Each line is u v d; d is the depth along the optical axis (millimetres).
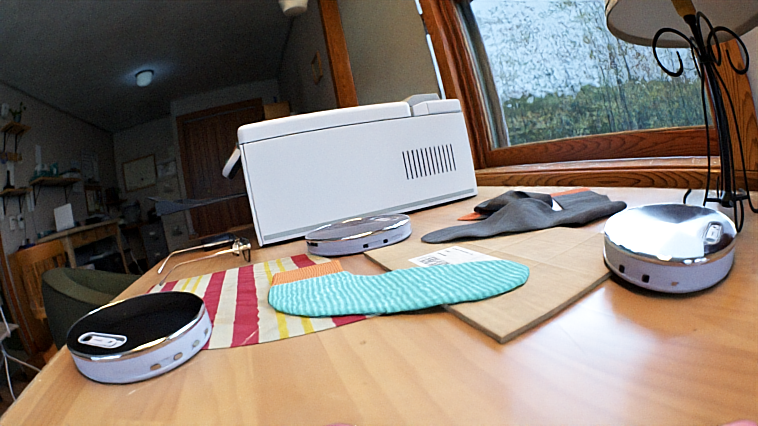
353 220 502
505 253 261
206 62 3231
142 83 2809
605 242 173
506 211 360
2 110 1077
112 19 1551
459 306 186
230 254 525
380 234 385
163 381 141
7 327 648
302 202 544
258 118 4467
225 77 3927
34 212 1819
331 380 142
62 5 932
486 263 237
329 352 170
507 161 950
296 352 175
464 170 631
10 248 1262
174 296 239
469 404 104
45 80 1629
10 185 1252
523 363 119
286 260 413
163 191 4147
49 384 96
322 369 153
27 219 1659
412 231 452
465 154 631
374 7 1399
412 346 162
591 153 636
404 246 360
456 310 183
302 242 523
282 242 556
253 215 522
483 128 1022
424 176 606
